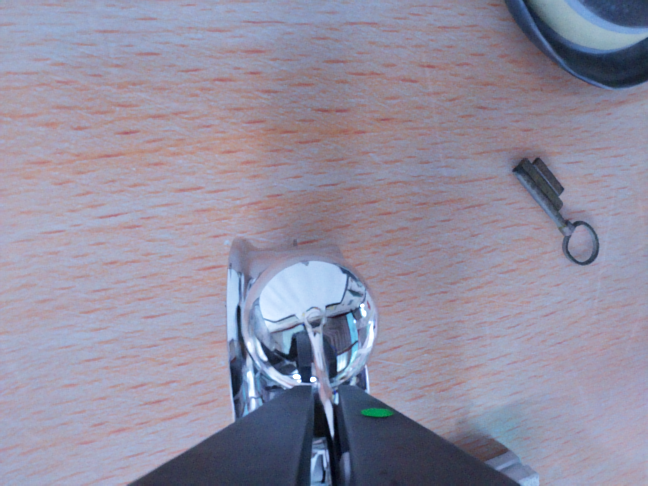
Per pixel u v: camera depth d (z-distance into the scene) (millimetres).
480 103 267
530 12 242
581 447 332
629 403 345
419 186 259
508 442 306
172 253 218
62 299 204
